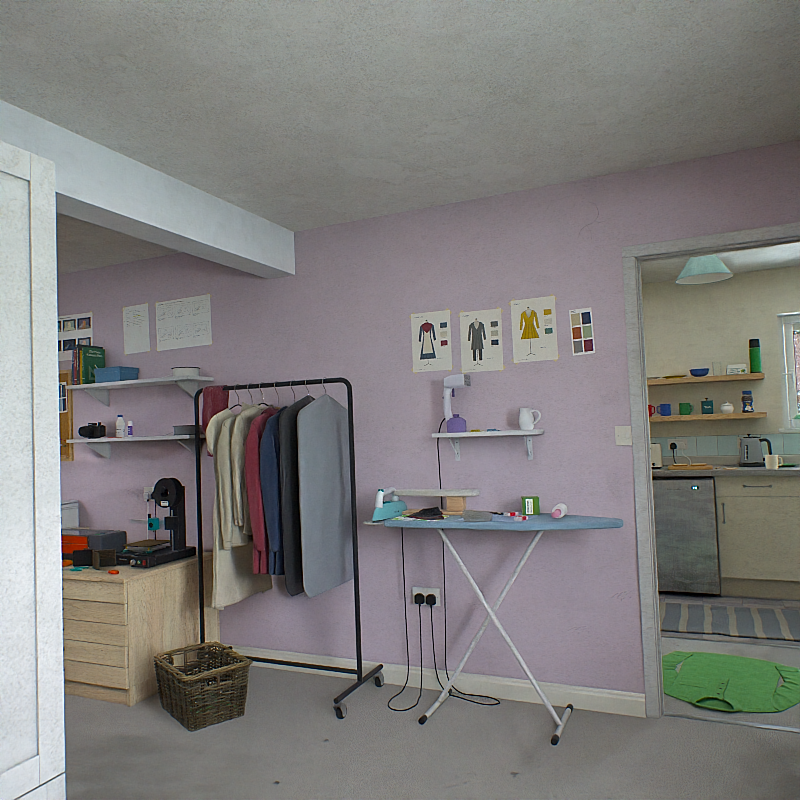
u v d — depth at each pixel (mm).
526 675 3155
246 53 1974
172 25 1826
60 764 1644
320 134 2530
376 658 3475
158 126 2415
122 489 4224
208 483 3947
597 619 3029
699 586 4808
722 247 2862
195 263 4025
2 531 1548
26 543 1601
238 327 3884
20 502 1593
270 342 3790
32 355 1635
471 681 3248
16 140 2228
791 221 2752
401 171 2924
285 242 3662
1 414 1561
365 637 3504
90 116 2321
